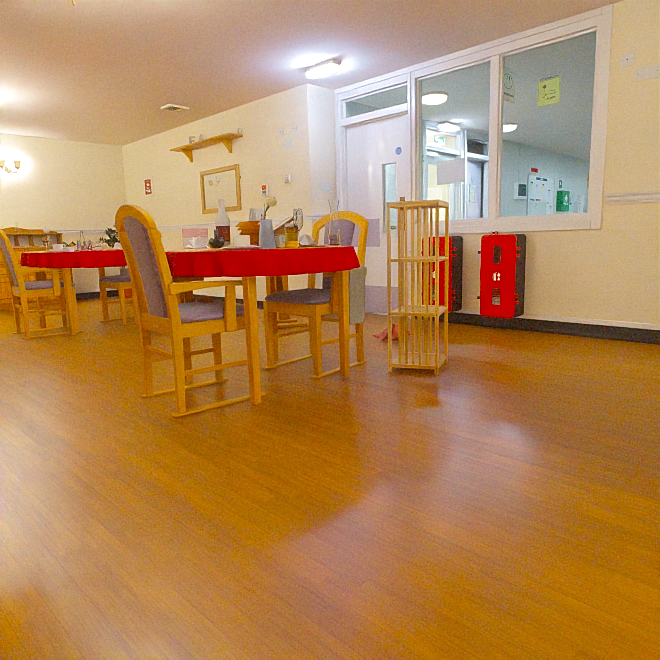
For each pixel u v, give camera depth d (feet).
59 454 6.604
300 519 4.898
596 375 9.555
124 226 8.121
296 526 4.780
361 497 5.283
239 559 4.306
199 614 3.679
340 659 3.249
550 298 13.707
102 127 22.558
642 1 11.404
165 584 4.015
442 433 6.944
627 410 7.634
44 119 20.872
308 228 17.962
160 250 7.457
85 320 18.647
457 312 15.708
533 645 3.317
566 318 13.454
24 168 23.861
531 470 5.779
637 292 12.251
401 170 16.760
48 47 13.406
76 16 11.655
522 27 12.985
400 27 12.772
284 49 14.014
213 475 5.880
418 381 9.492
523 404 8.037
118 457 6.457
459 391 8.807
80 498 5.430
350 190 18.395
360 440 6.782
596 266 12.805
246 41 13.382
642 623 3.477
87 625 3.603
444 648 3.313
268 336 10.658
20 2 10.919
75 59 14.316
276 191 18.874
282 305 10.264
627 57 11.720
